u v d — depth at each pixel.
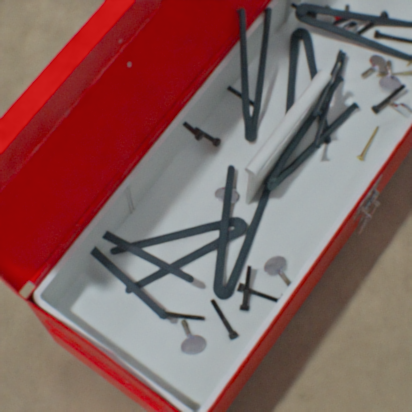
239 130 0.865
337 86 0.839
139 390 0.740
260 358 0.846
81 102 0.721
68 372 0.882
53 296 0.781
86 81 0.708
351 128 0.866
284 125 0.778
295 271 0.817
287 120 0.780
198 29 0.787
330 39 0.899
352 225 0.864
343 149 0.858
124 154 0.770
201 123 0.865
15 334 0.895
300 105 0.785
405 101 0.876
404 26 0.900
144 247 0.822
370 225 0.936
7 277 0.721
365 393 0.876
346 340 0.894
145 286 0.811
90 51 0.611
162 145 0.798
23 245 0.723
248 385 0.879
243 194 0.842
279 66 0.889
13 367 0.884
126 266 0.818
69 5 1.026
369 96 0.878
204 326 0.799
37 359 0.887
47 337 0.894
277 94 0.878
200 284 0.812
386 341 0.894
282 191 0.843
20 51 1.005
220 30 0.807
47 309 0.742
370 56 0.893
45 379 0.880
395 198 0.946
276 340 0.894
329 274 0.918
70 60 0.610
